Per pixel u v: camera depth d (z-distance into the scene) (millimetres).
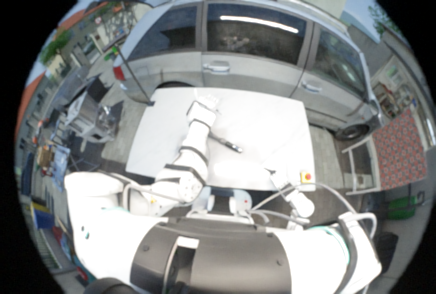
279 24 681
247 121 857
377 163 848
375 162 890
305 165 770
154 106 888
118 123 1678
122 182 162
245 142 807
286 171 754
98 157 1475
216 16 1227
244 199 1038
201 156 425
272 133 834
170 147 782
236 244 82
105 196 125
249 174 744
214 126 837
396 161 523
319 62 1434
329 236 82
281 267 60
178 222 112
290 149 802
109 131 1408
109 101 1860
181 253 167
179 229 94
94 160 1453
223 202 770
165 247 69
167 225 97
